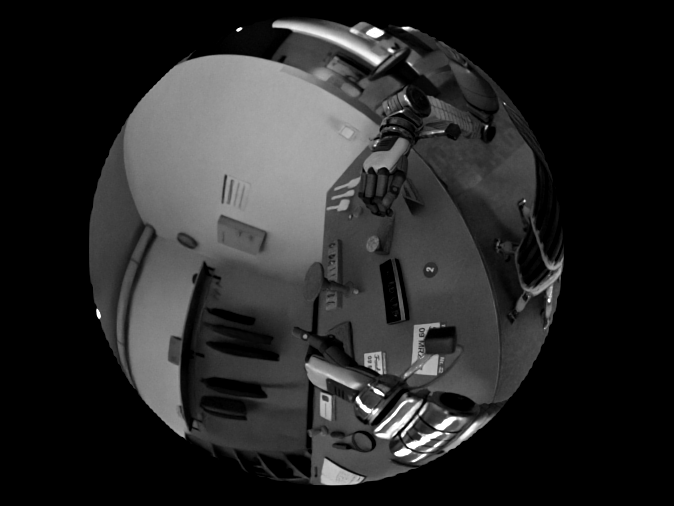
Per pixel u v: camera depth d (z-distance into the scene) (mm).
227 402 997
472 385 117
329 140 730
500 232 658
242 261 1948
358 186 682
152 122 365
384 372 283
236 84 416
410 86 145
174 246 1638
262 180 951
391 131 187
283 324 2092
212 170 844
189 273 1653
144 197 909
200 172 840
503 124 473
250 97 498
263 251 1706
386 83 3025
